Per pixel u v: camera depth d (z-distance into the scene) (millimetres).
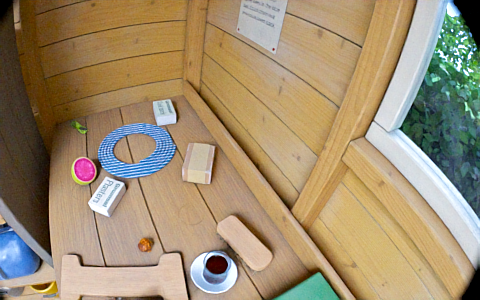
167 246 535
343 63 422
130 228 551
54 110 827
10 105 479
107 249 496
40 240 527
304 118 569
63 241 477
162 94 1078
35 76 632
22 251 567
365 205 455
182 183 682
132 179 664
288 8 499
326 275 464
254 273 505
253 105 754
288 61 561
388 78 320
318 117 527
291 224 550
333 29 413
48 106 764
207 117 846
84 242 493
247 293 475
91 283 410
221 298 460
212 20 839
